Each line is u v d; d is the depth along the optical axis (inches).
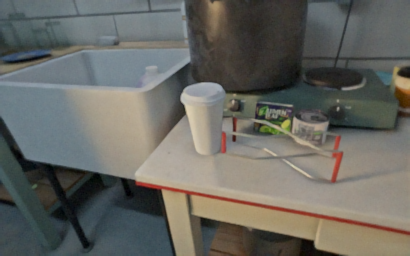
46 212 47.04
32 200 43.73
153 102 25.00
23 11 51.63
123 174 30.85
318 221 19.11
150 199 59.22
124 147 28.26
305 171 19.13
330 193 16.97
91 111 27.04
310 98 23.90
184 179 19.44
